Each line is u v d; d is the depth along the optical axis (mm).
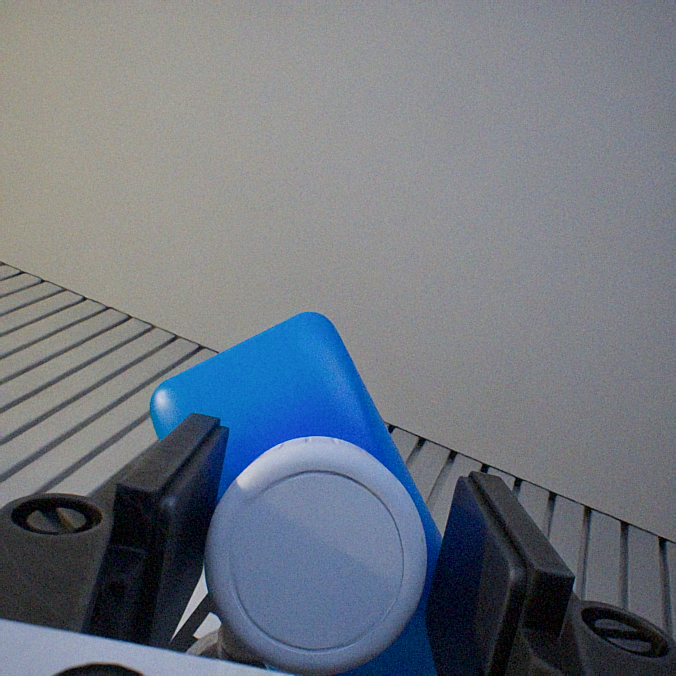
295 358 124
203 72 698
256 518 87
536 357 669
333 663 85
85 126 794
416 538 88
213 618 499
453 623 97
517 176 605
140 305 877
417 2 581
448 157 625
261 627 86
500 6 555
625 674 60
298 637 86
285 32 643
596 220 592
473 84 589
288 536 87
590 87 551
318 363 123
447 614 101
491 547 86
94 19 729
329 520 88
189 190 768
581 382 659
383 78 621
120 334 845
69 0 732
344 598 86
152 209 802
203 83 703
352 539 87
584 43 540
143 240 829
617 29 527
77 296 913
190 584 103
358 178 672
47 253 913
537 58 559
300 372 122
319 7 619
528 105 577
